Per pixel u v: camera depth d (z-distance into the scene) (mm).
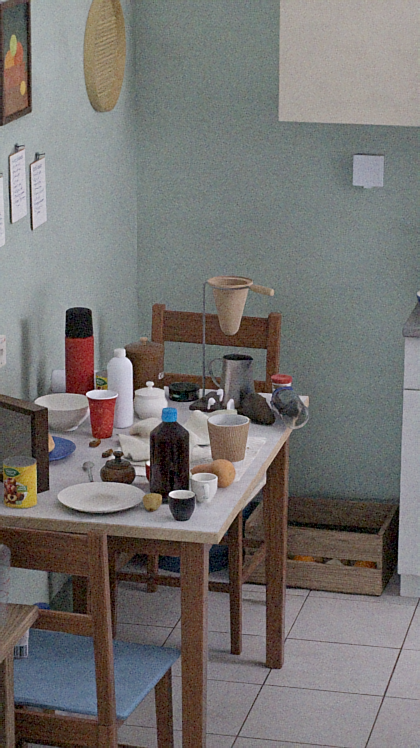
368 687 5665
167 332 6113
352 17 5923
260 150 6408
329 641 5966
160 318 6105
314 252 6457
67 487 4899
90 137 5989
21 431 4860
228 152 6433
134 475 4894
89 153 5990
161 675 4648
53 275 5725
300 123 6357
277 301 6527
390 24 5904
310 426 6614
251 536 6335
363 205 6382
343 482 6640
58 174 5709
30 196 5478
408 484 6136
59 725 4463
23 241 5445
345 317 6491
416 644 5948
